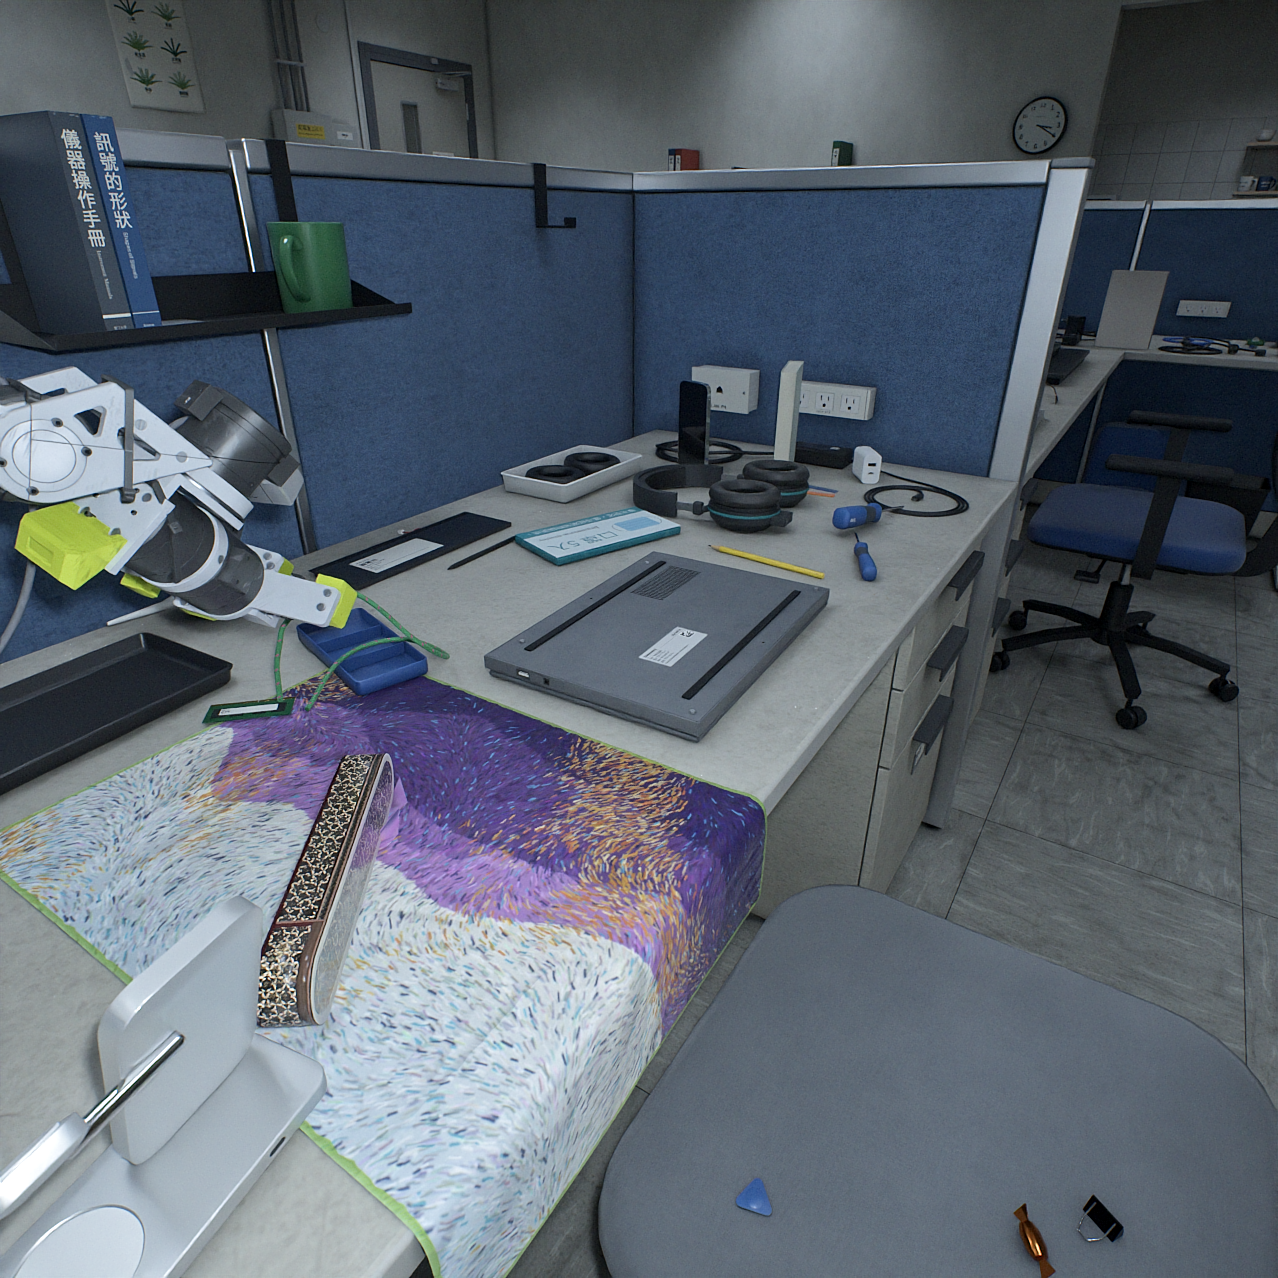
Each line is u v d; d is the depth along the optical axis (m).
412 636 0.702
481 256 1.245
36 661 0.782
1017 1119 0.675
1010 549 1.659
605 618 0.821
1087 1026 0.749
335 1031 0.424
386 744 0.658
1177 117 6.003
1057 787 1.814
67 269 0.721
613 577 0.916
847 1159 0.645
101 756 0.644
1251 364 2.559
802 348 1.451
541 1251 0.993
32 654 0.795
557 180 1.340
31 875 0.525
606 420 1.628
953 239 1.260
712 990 1.331
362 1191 0.355
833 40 4.829
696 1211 0.609
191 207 0.880
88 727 0.677
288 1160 0.367
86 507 0.465
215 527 0.518
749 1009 0.771
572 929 0.486
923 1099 0.691
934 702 1.381
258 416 0.493
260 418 0.494
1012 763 1.894
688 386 1.334
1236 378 3.066
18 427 0.401
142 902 0.504
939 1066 0.718
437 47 5.677
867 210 1.310
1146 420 2.223
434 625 0.855
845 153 4.897
